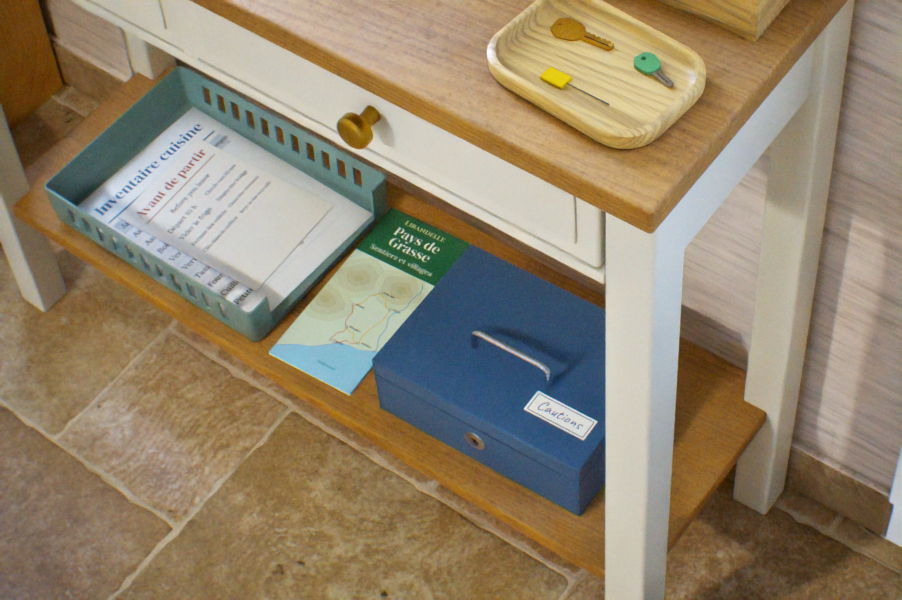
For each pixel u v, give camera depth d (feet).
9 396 6.816
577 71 4.137
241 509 6.458
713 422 5.908
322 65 4.286
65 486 6.527
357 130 4.375
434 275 6.346
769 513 6.410
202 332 6.236
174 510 6.455
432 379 5.703
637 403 4.634
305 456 6.617
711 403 5.961
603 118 4.032
